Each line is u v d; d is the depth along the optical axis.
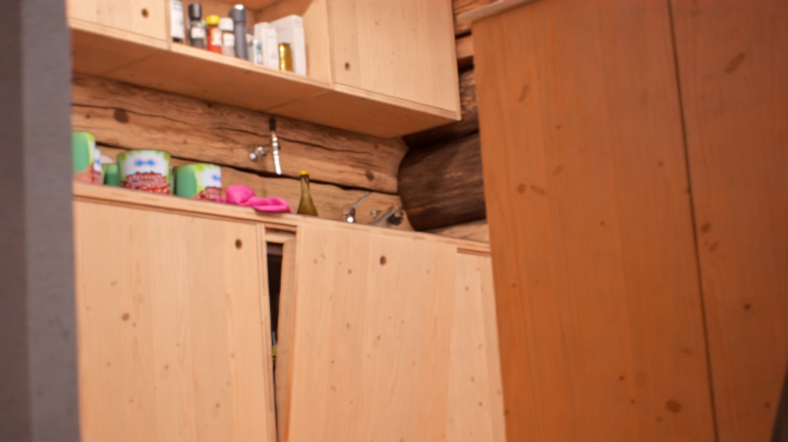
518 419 2.241
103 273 3.318
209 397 3.491
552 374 2.210
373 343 3.839
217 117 4.530
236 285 3.620
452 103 4.924
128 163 3.559
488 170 2.322
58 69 0.899
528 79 2.291
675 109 2.122
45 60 0.893
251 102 4.562
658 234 2.119
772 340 1.993
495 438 4.287
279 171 4.543
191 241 3.534
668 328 2.094
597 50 2.216
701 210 2.080
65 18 0.910
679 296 2.088
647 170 2.141
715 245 2.060
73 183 0.893
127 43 3.929
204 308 3.528
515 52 2.311
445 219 5.049
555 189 2.239
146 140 4.296
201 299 3.526
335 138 4.927
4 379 0.862
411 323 3.952
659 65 2.145
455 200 4.983
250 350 3.617
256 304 3.659
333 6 4.551
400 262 3.919
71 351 0.871
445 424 4.058
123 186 3.558
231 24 4.230
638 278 2.133
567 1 2.258
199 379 3.477
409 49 4.800
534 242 2.254
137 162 3.553
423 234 4.185
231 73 4.256
